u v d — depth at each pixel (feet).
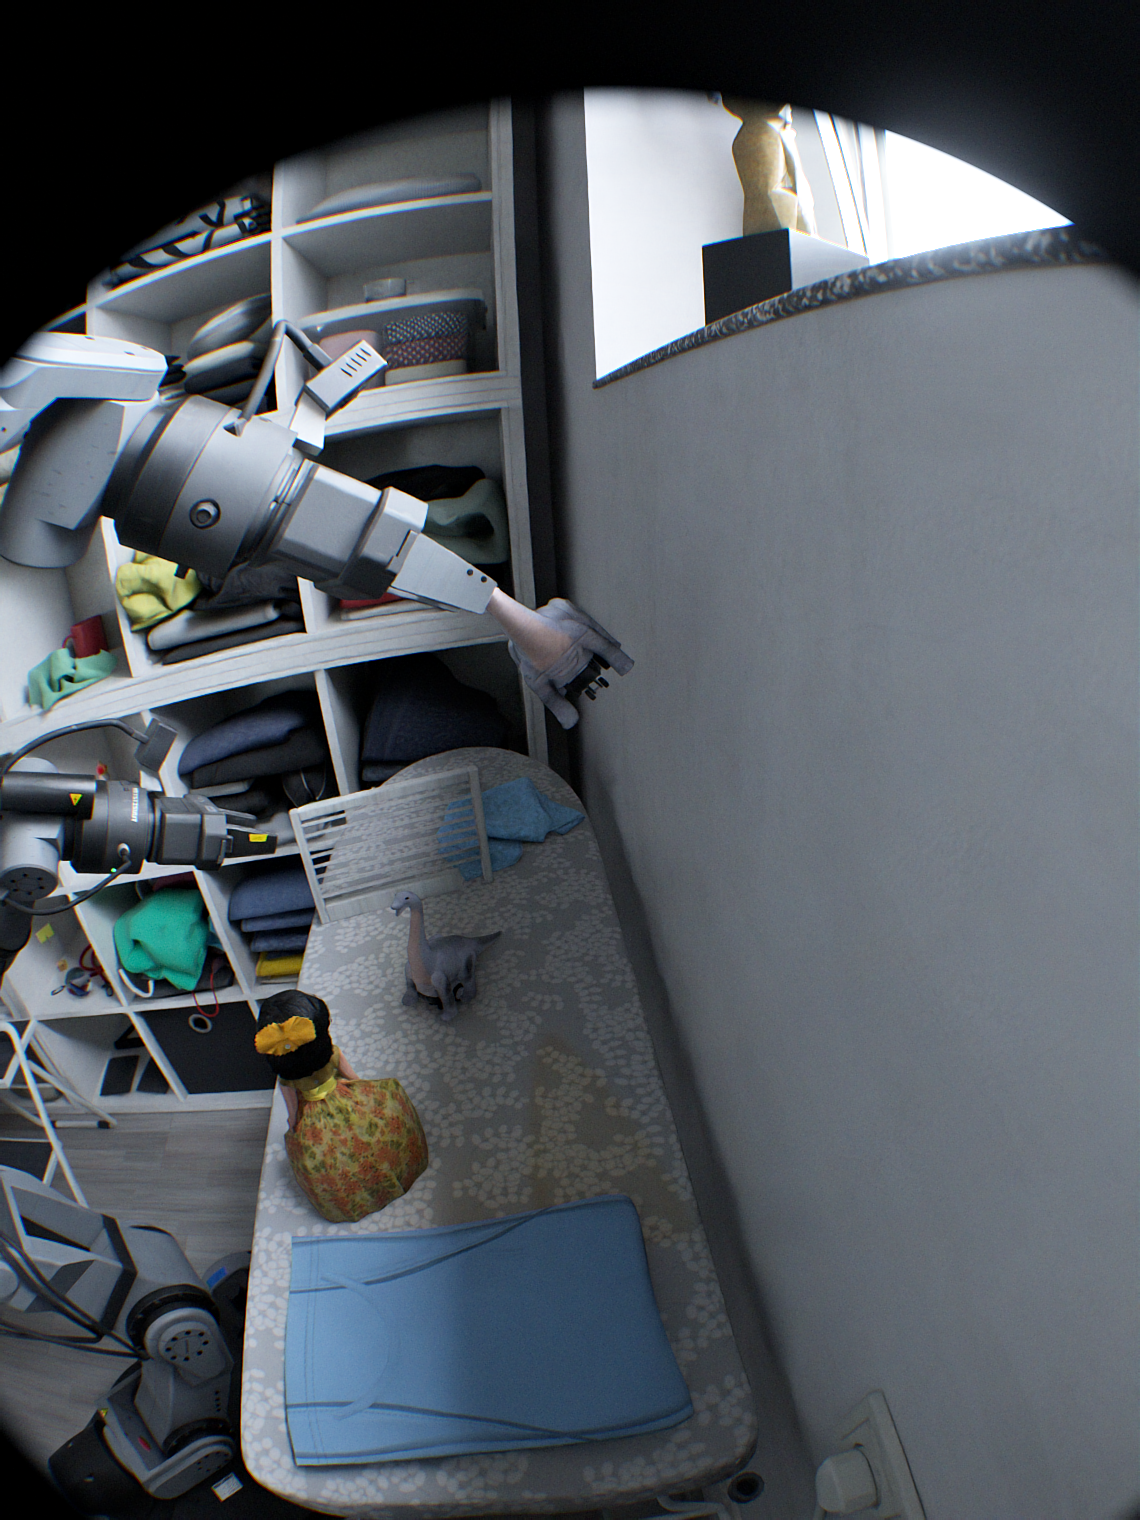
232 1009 5.002
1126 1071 0.427
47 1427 2.816
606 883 2.862
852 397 0.634
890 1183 0.857
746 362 0.879
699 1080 2.071
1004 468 0.444
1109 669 0.399
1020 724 0.518
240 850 2.104
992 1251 0.609
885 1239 0.874
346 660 3.638
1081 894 0.472
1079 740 0.448
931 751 0.668
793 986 1.182
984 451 0.460
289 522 0.941
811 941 1.077
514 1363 1.314
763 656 1.100
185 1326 2.140
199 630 3.375
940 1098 0.722
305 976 2.468
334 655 3.606
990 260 0.322
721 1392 1.318
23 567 3.226
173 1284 2.216
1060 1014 0.509
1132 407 0.287
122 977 4.534
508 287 2.580
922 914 0.734
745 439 0.969
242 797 4.118
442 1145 1.900
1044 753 0.494
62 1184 4.651
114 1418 2.338
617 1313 1.418
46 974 4.904
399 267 3.148
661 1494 1.182
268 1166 1.815
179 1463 2.265
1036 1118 0.545
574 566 3.558
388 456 3.988
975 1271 0.639
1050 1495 0.427
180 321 2.953
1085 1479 0.384
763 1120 1.442
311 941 2.629
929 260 0.386
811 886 1.051
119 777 4.859
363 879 2.949
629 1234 1.580
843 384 0.641
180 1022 4.991
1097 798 0.440
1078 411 0.338
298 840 2.477
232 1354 3.277
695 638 1.482
